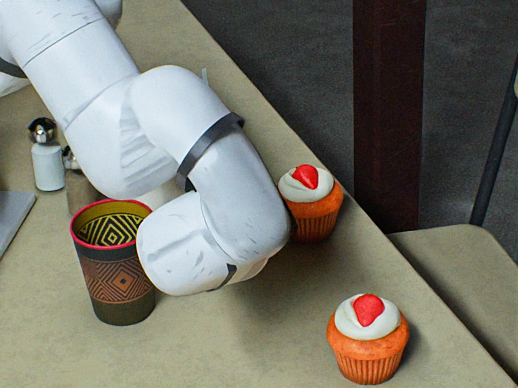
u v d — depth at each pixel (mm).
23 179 1407
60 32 932
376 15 2061
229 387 1100
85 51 936
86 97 936
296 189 1248
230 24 3387
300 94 3039
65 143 1469
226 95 1547
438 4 3421
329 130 2887
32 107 1547
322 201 1248
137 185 956
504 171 2702
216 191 920
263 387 1098
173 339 1159
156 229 951
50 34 932
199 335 1162
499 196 2623
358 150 2284
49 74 939
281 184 1261
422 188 2663
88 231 1177
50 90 945
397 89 2154
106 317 1174
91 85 935
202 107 927
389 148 2216
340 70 3132
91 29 942
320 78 3102
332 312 1180
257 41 3292
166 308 1198
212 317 1183
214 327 1170
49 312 1203
